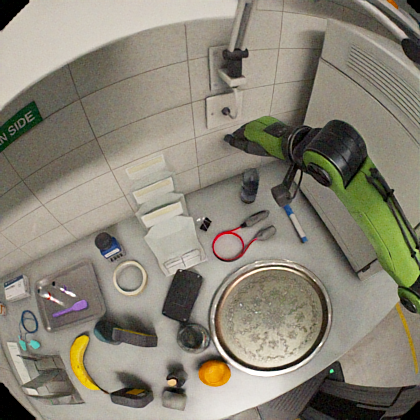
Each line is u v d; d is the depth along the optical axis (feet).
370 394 1.406
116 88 1.136
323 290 1.763
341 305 1.710
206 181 2.265
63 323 1.592
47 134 1.092
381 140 1.113
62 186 1.468
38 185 1.321
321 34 1.295
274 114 1.907
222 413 1.260
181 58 1.167
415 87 0.676
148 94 1.279
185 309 1.676
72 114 1.104
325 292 1.753
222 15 0.197
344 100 1.259
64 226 1.790
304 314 1.697
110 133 1.367
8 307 1.543
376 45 0.760
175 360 1.524
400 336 3.657
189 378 1.444
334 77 1.230
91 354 1.478
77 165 1.413
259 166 2.461
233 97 1.550
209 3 0.178
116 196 1.855
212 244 1.989
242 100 1.643
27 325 1.495
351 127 0.773
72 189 1.545
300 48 1.383
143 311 1.729
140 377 1.420
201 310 1.747
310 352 1.507
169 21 0.183
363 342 3.816
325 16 1.131
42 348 1.399
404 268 0.826
